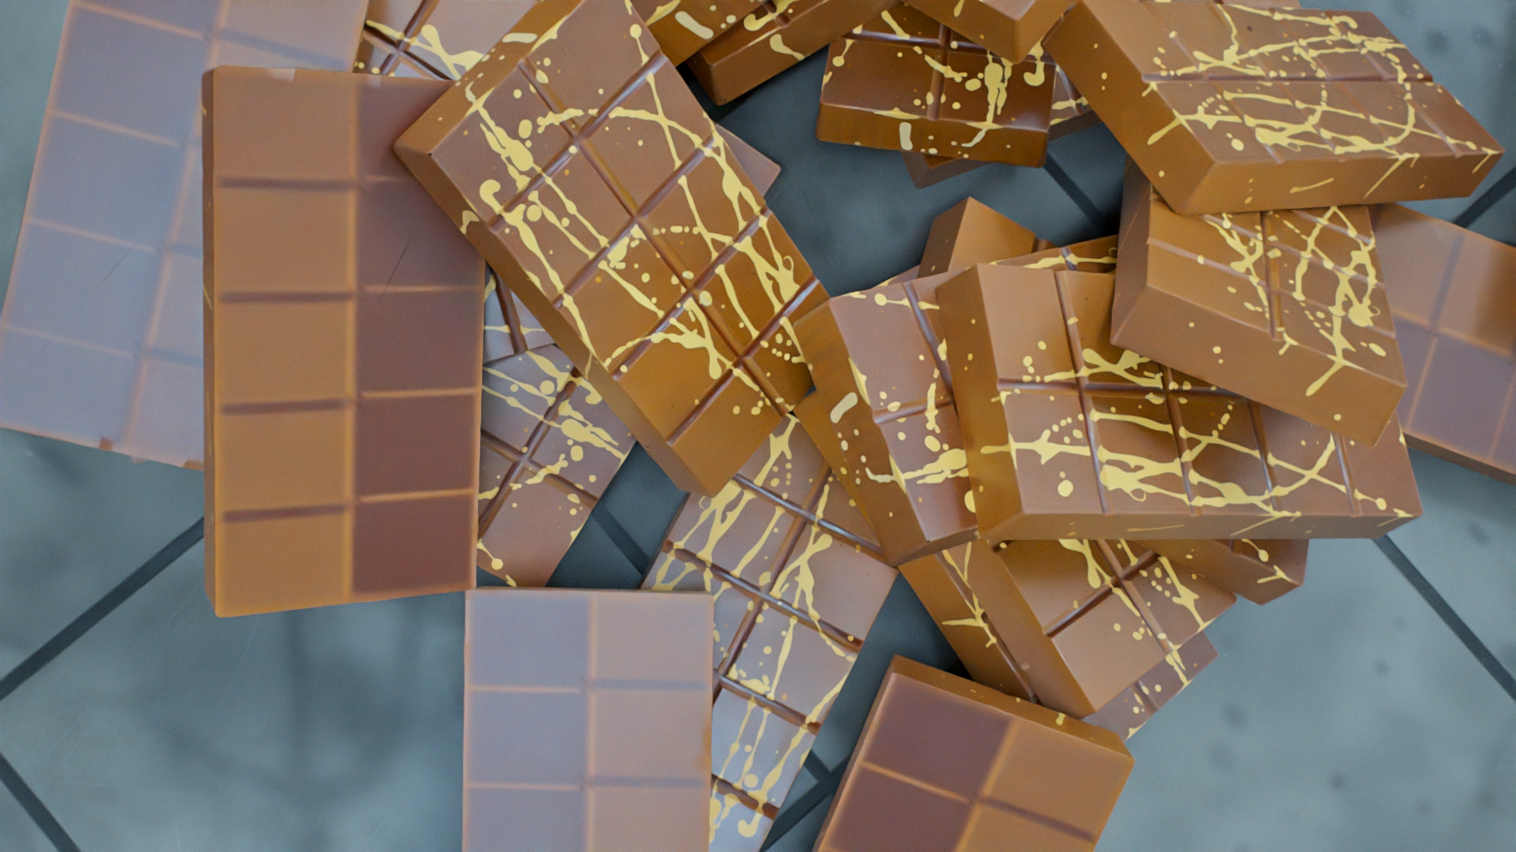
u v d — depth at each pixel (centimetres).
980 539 47.4
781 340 49.1
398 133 42.6
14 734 50.8
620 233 44.9
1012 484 41.2
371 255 42.9
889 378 42.9
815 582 51.1
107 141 42.6
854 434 43.1
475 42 47.6
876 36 50.6
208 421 42.5
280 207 41.3
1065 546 48.2
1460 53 56.7
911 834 46.6
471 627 47.7
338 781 51.2
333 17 43.2
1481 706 53.9
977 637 48.8
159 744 51.0
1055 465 41.7
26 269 42.7
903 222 54.7
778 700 50.5
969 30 47.1
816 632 50.9
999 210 54.9
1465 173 51.4
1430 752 53.6
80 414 43.4
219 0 42.6
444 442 45.2
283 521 43.2
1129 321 41.3
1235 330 40.8
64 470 51.9
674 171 45.4
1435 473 54.8
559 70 42.4
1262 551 48.9
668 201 45.5
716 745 50.3
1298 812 53.1
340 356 43.0
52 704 51.0
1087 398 43.1
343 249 42.4
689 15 45.5
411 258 43.5
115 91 42.5
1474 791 53.5
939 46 50.4
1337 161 46.8
